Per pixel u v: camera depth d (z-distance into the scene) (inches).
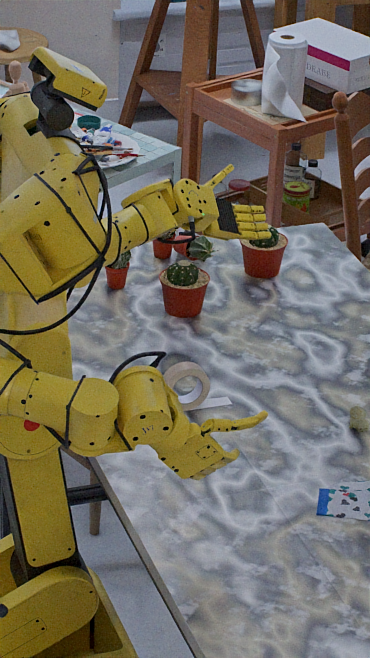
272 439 126.56
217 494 120.22
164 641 156.67
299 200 220.59
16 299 116.99
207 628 107.54
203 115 214.46
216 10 235.09
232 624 107.98
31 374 105.63
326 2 240.17
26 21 246.34
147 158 180.39
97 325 140.12
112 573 165.09
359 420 127.62
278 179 207.12
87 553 167.66
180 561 113.41
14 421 119.07
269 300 144.98
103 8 249.42
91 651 142.05
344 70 208.95
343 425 128.60
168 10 251.64
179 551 114.35
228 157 250.86
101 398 104.84
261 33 259.79
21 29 240.78
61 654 141.00
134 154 178.06
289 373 134.80
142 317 141.57
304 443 126.27
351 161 175.42
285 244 147.80
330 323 141.99
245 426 110.11
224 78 218.42
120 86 256.19
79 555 131.55
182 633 110.50
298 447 125.78
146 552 114.45
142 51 242.97
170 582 111.43
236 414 129.33
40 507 125.75
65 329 117.89
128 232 133.32
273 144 205.25
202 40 229.62
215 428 108.80
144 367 106.80
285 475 122.59
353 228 178.21
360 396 132.26
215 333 139.77
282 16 252.08
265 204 223.56
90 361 135.15
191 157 219.13
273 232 147.11
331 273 149.68
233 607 109.46
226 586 111.30
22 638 128.78
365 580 112.40
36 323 116.54
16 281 106.47
